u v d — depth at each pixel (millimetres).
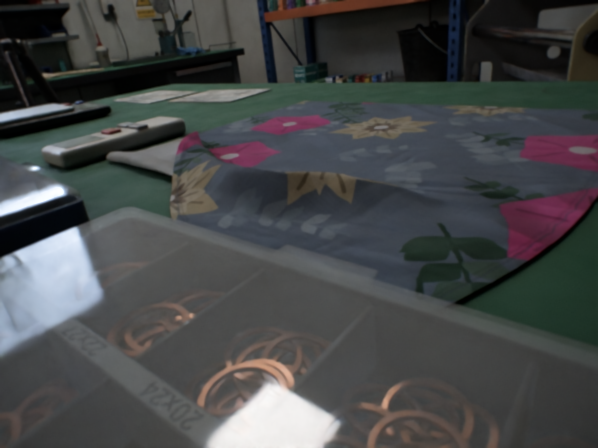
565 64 1222
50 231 214
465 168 271
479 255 177
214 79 2509
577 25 1561
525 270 167
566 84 486
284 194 238
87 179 354
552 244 182
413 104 475
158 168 331
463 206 221
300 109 525
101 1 2559
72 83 1893
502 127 347
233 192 253
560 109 379
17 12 2233
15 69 1167
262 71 3277
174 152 391
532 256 171
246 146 385
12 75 1173
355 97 564
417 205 221
